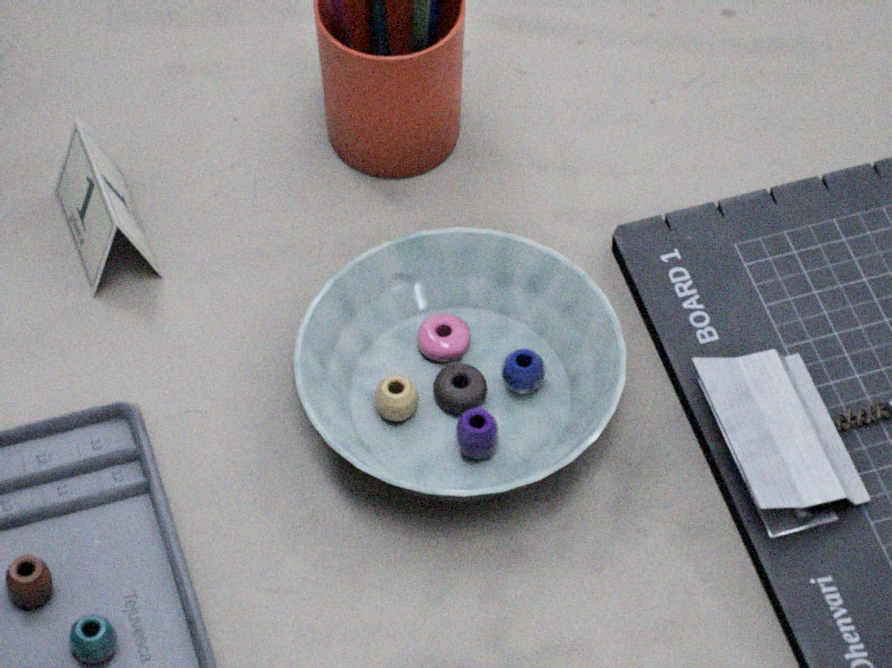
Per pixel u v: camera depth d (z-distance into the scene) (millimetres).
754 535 1122
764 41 1315
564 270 1184
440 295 1205
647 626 1110
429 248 1197
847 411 1158
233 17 1325
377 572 1126
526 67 1304
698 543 1135
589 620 1112
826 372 1174
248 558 1131
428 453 1158
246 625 1111
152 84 1298
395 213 1247
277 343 1201
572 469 1158
